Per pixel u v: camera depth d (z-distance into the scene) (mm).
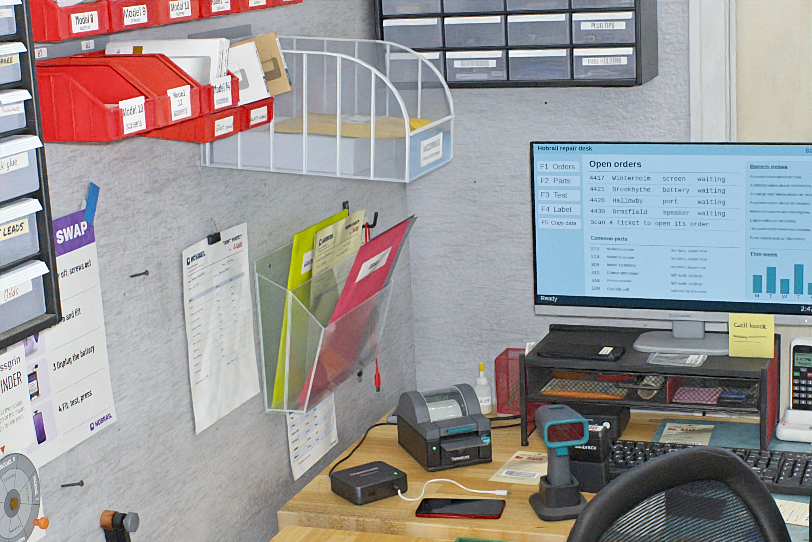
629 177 2594
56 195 1874
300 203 2585
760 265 2551
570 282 2671
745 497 1992
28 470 1812
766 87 2830
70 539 1924
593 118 2924
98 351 1967
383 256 2545
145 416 2099
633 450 2568
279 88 2061
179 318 2186
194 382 2227
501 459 2634
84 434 1933
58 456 1893
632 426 2769
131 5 1768
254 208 2414
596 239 2638
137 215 2065
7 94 1485
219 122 2000
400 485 2487
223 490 2334
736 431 2703
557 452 2346
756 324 2575
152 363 2114
